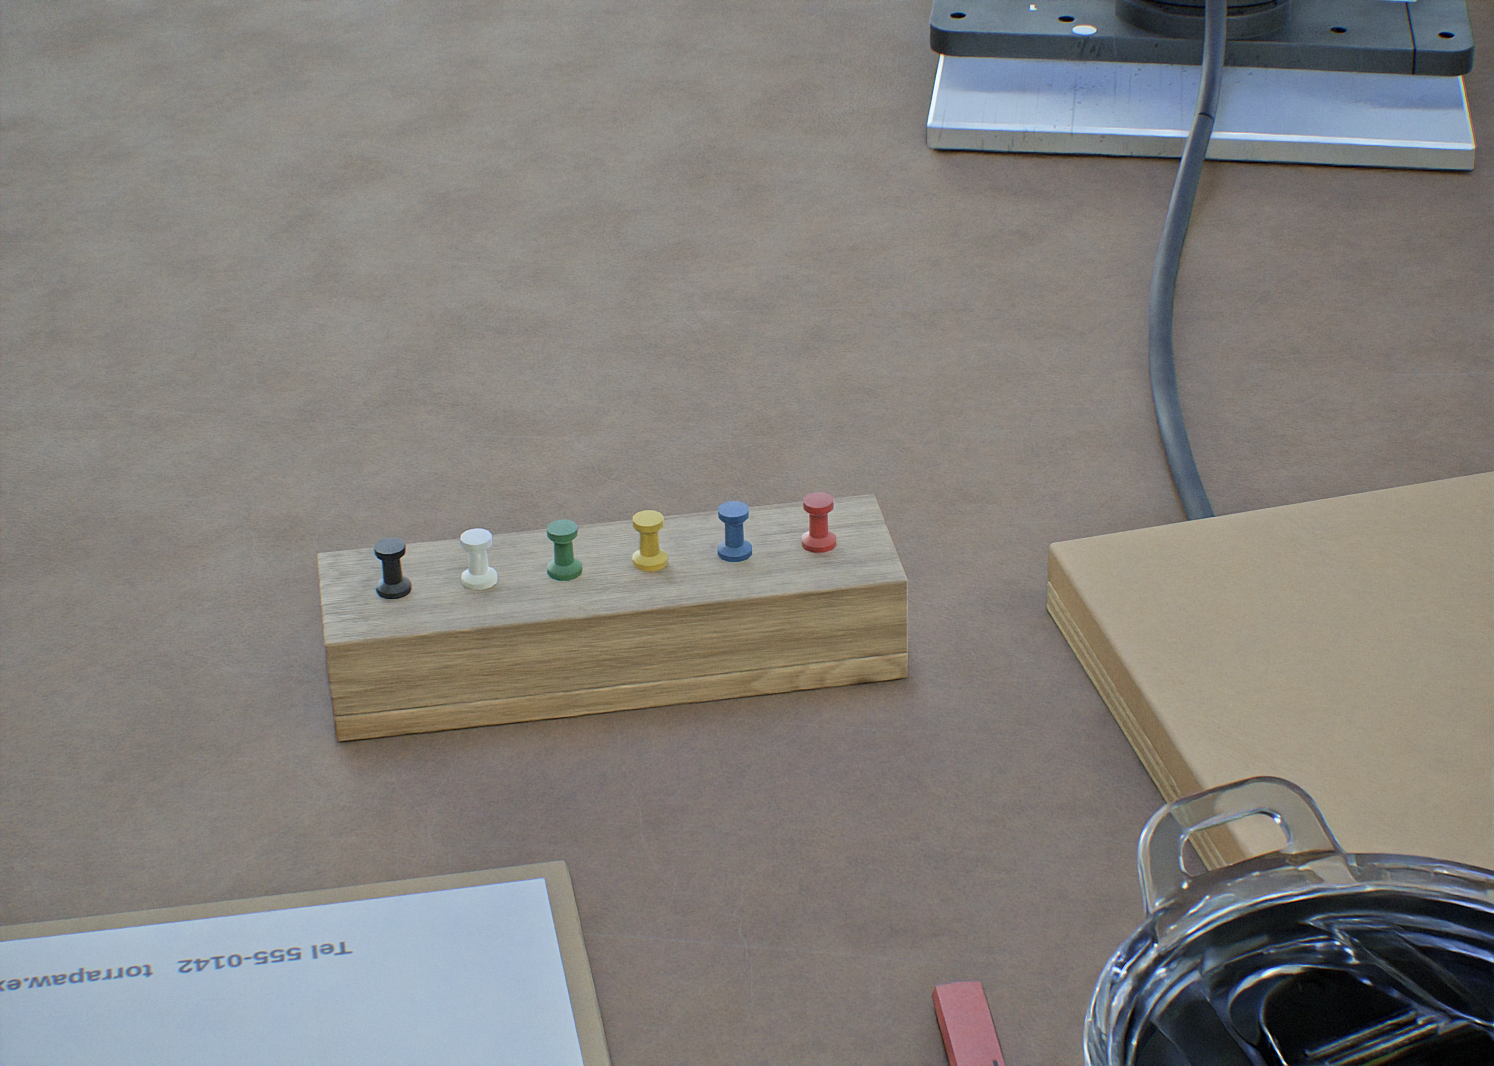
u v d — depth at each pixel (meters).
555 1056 0.678
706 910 0.728
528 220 1.049
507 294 1.002
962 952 0.712
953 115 1.085
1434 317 0.971
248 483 0.904
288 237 1.044
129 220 1.061
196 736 0.795
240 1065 0.678
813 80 1.144
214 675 0.818
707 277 1.008
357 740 0.791
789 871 0.740
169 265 1.030
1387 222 1.030
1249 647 0.777
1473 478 0.845
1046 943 0.713
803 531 0.814
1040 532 0.868
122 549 0.875
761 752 0.782
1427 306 0.978
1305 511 0.832
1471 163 1.060
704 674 0.797
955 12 1.141
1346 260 1.007
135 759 0.786
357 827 0.759
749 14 1.201
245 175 1.089
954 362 0.954
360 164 1.093
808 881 0.736
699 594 0.790
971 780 0.769
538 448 0.916
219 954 0.712
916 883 0.734
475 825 0.759
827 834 0.752
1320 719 0.749
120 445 0.926
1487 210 1.037
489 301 0.998
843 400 0.935
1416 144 1.059
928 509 0.880
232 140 1.115
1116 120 1.079
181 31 1.209
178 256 1.035
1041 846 0.745
